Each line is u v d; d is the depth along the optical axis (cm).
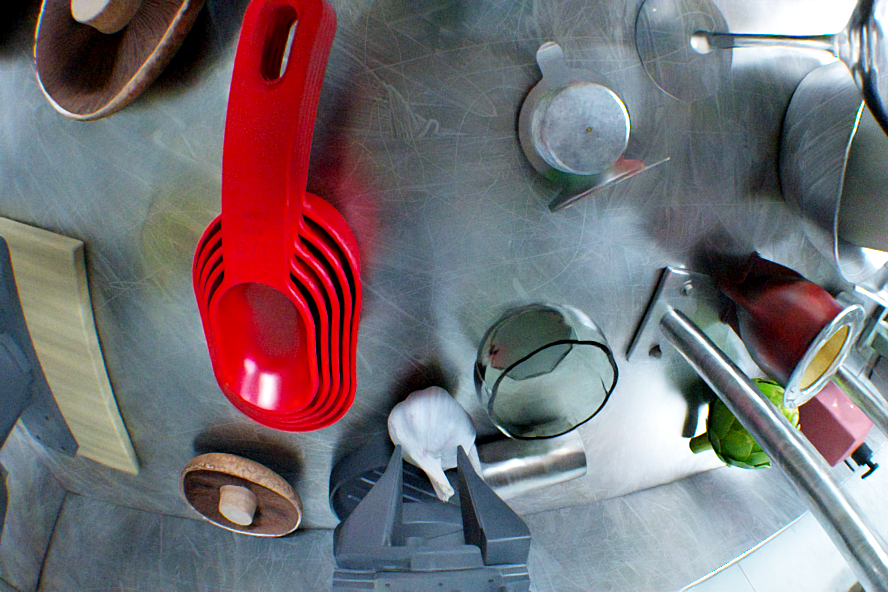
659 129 16.8
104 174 7.3
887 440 81.2
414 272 17.6
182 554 19.1
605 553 35.8
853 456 39.7
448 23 11.0
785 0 12.4
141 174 8.7
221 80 8.5
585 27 12.5
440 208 16.1
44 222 5.6
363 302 17.6
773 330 20.0
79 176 6.3
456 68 12.4
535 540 35.4
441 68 12.2
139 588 13.5
